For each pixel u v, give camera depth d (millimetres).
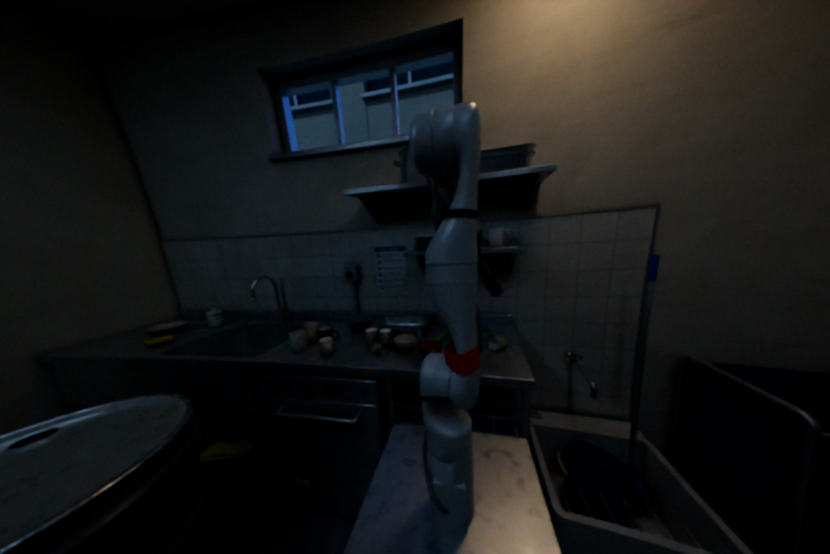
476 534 489
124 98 1801
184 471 860
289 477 1345
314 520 1359
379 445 1154
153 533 771
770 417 1027
